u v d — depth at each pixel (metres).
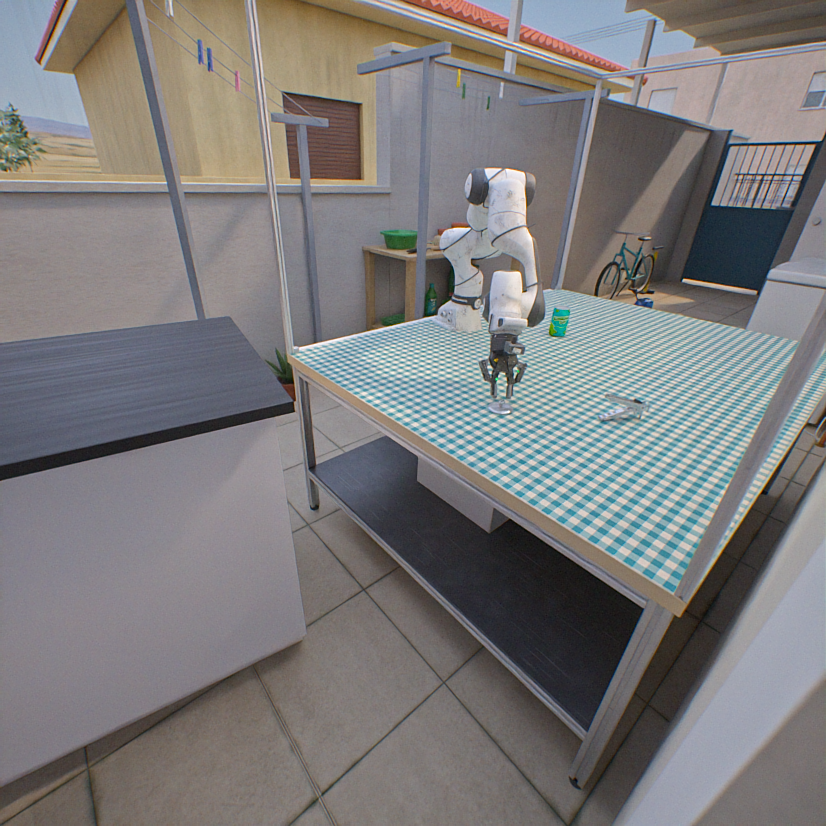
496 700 1.172
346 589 1.471
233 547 0.951
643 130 4.504
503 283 1.142
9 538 0.708
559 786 1.009
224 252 2.327
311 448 1.666
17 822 0.927
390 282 3.135
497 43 1.543
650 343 1.686
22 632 0.788
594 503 0.836
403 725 1.112
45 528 0.730
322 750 1.059
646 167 4.836
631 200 4.906
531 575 1.262
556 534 0.797
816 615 0.177
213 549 0.926
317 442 2.270
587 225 4.521
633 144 4.485
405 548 1.339
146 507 0.807
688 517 0.809
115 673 0.934
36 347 1.036
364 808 0.964
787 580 0.368
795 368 0.464
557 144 3.722
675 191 5.536
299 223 2.531
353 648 1.289
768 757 0.142
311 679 1.206
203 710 1.129
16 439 0.688
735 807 0.157
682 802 0.227
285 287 1.369
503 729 1.110
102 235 1.963
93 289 2.020
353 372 1.357
